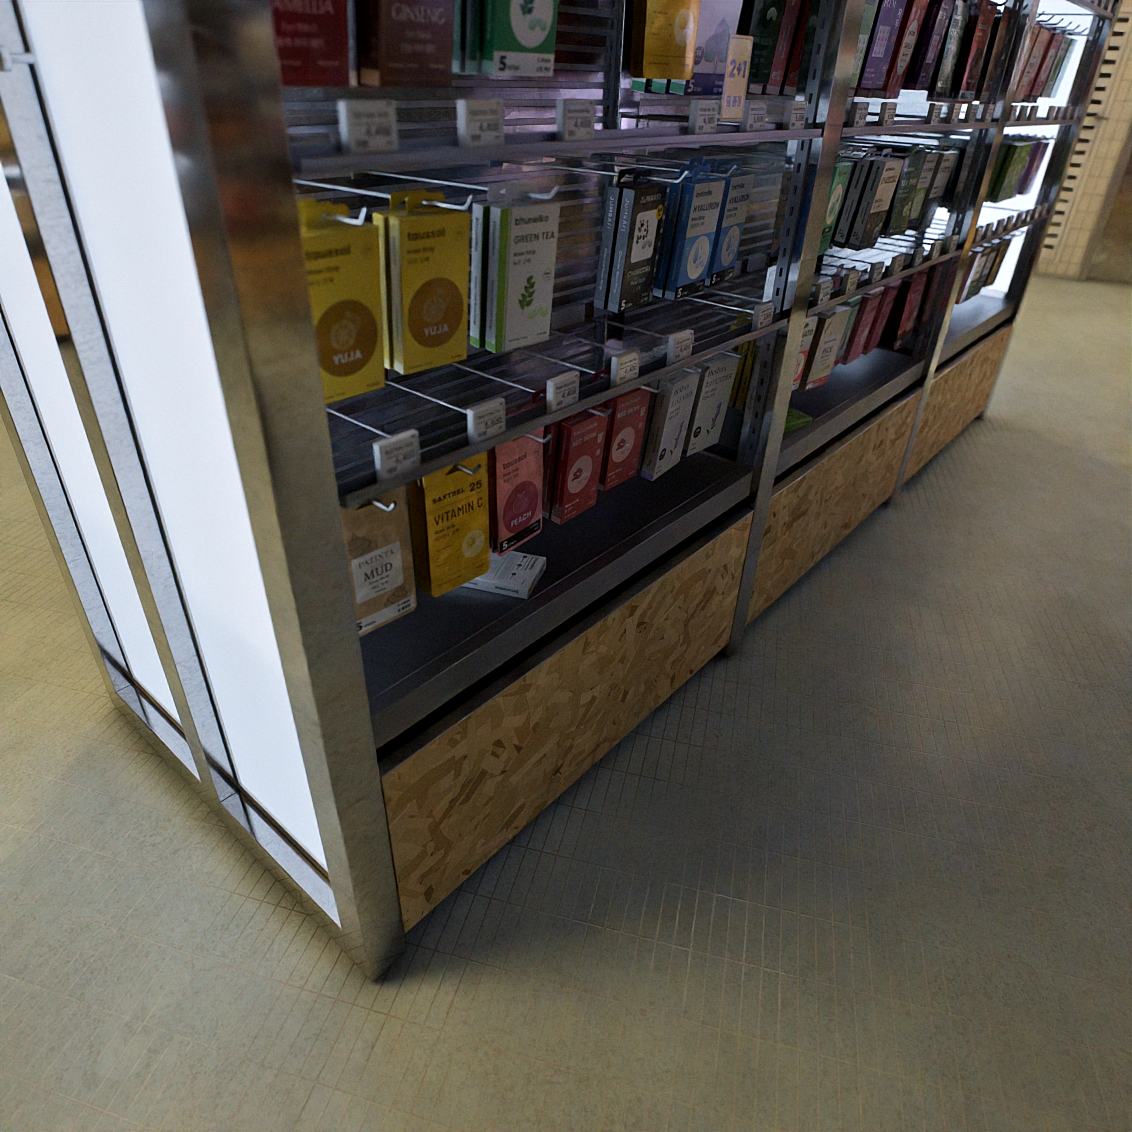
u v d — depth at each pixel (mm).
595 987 1034
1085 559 2013
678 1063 955
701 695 1532
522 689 1032
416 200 725
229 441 722
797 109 1020
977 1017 1009
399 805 916
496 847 1147
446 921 1110
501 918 1116
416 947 1075
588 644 1127
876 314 1797
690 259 1074
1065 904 1153
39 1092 901
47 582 1798
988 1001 1027
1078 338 3835
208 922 1096
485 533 944
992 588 1884
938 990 1039
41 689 1492
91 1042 952
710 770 1366
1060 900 1159
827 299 1332
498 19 691
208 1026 975
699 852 1221
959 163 1857
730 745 1419
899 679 1587
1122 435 2756
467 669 945
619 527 1207
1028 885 1180
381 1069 939
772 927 1114
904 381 1920
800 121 1037
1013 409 2943
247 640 910
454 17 718
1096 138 4617
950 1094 929
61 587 1783
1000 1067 956
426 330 787
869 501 2032
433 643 952
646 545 1183
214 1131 876
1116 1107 917
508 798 1118
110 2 559
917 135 2083
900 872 1197
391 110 575
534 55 739
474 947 1077
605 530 1198
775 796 1320
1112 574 1953
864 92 1422
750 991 1034
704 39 937
